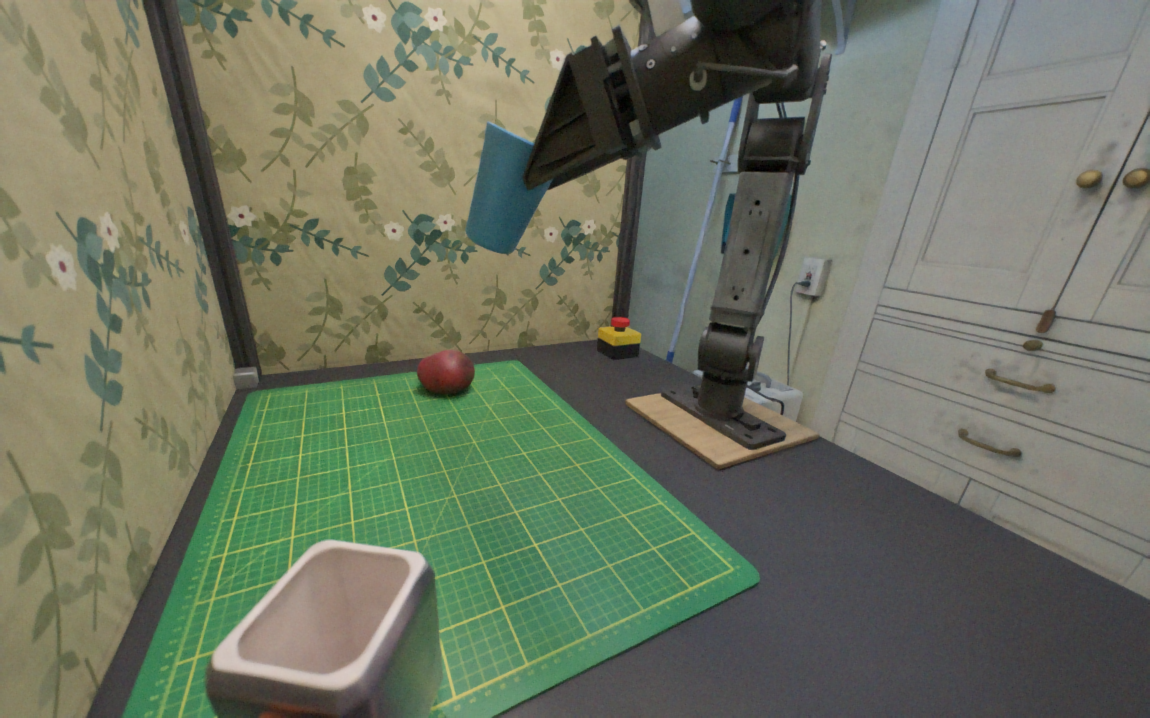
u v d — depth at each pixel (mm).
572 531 417
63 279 292
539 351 931
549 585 357
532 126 796
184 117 568
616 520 435
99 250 342
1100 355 879
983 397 1053
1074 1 858
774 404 1384
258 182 644
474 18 696
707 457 546
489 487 475
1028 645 331
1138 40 793
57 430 265
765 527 441
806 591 368
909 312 1169
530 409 660
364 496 450
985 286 1024
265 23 588
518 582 358
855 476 538
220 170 620
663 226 2029
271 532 396
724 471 533
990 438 1051
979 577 393
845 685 295
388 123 693
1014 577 395
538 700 276
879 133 1196
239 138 617
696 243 1856
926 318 1135
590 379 795
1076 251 891
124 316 366
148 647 295
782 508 471
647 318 2224
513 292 896
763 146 516
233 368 681
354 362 799
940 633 337
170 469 411
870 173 1228
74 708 247
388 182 722
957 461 1116
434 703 269
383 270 766
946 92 1043
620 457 546
